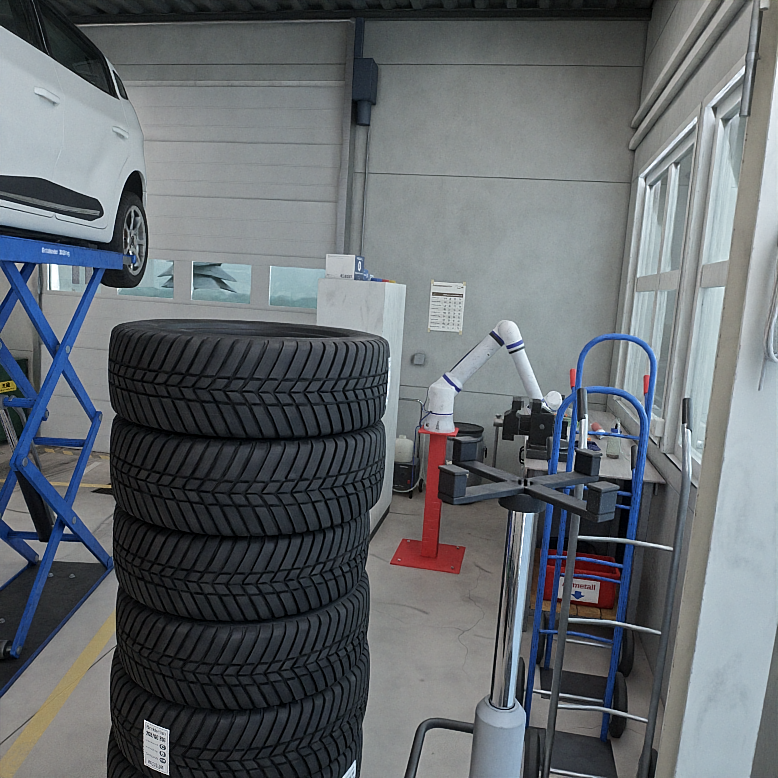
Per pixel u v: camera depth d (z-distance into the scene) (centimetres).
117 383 137.5
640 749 259.3
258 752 141.3
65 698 266.6
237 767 139.9
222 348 126.3
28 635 309.3
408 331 581.5
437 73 547.9
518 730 113.7
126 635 145.1
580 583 344.1
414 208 566.3
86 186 352.8
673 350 334.0
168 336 129.1
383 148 564.5
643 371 510.4
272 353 127.9
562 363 560.2
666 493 322.2
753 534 140.3
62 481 542.0
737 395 137.3
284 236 583.5
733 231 146.8
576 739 262.3
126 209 401.2
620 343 510.9
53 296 629.5
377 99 560.0
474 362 433.7
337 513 141.1
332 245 576.4
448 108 550.0
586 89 527.9
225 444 131.1
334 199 573.1
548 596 348.3
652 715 208.5
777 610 141.4
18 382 337.7
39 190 300.3
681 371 330.4
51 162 307.8
